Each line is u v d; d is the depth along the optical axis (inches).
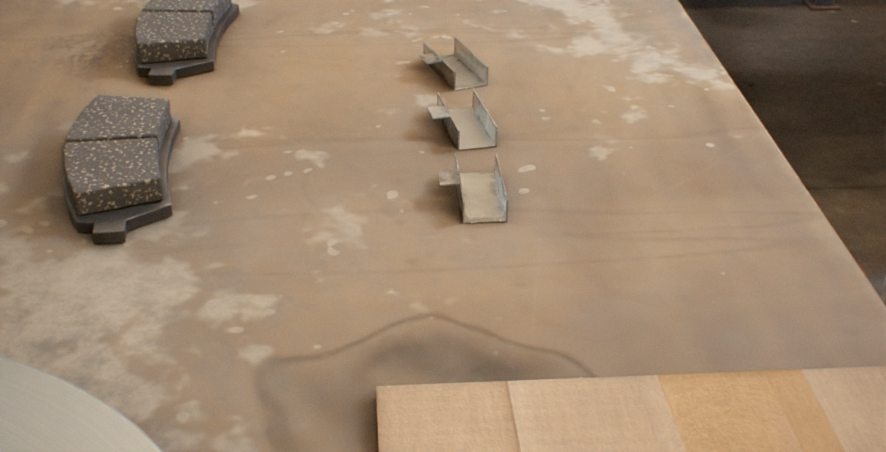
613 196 20.17
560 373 16.04
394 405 15.16
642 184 20.54
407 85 23.96
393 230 19.17
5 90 23.60
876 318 17.19
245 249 18.64
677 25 26.86
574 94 23.66
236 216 19.51
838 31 119.70
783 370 15.84
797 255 18.63
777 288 17.84
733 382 15.61
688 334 16.82
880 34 119.11
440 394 15.35
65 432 13.43
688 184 20.55
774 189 20.43
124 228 18.71
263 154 21.37
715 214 19.69
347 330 16.84
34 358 16.23
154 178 19.19
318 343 16.57
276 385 15.77
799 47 116.06
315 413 15.30
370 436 14.90
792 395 15.40
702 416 15.03
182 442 14.80
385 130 22.23
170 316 17.09
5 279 17.87
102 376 15.91
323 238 18.94
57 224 19.24
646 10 27.65
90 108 21.35
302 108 23.01
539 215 19.61
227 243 18.79
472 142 21.77
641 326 16.98
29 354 16.30
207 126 22.31
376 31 26.41
